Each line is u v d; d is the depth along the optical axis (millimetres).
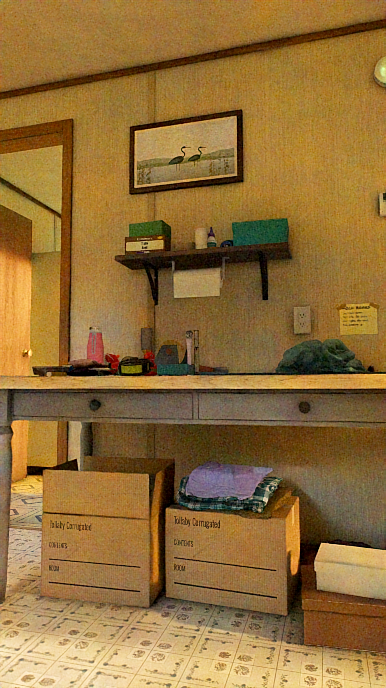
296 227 2131
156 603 1613
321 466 2026
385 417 1351
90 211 2413
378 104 2077
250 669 1242
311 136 2144
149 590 1586
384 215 2023
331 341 1673
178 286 2106
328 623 1346
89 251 2397
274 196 2168
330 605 1345
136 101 2391
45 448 3808
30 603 1617
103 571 1627
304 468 2043
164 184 2296
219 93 2277
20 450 3608
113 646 1353
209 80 2295
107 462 1982
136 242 2169
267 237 1981
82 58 2327
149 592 1586
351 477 1991
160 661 1280
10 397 1676
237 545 1589
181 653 1317
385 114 2066
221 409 1477
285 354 1711
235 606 1576
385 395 1355
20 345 3643
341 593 1390
